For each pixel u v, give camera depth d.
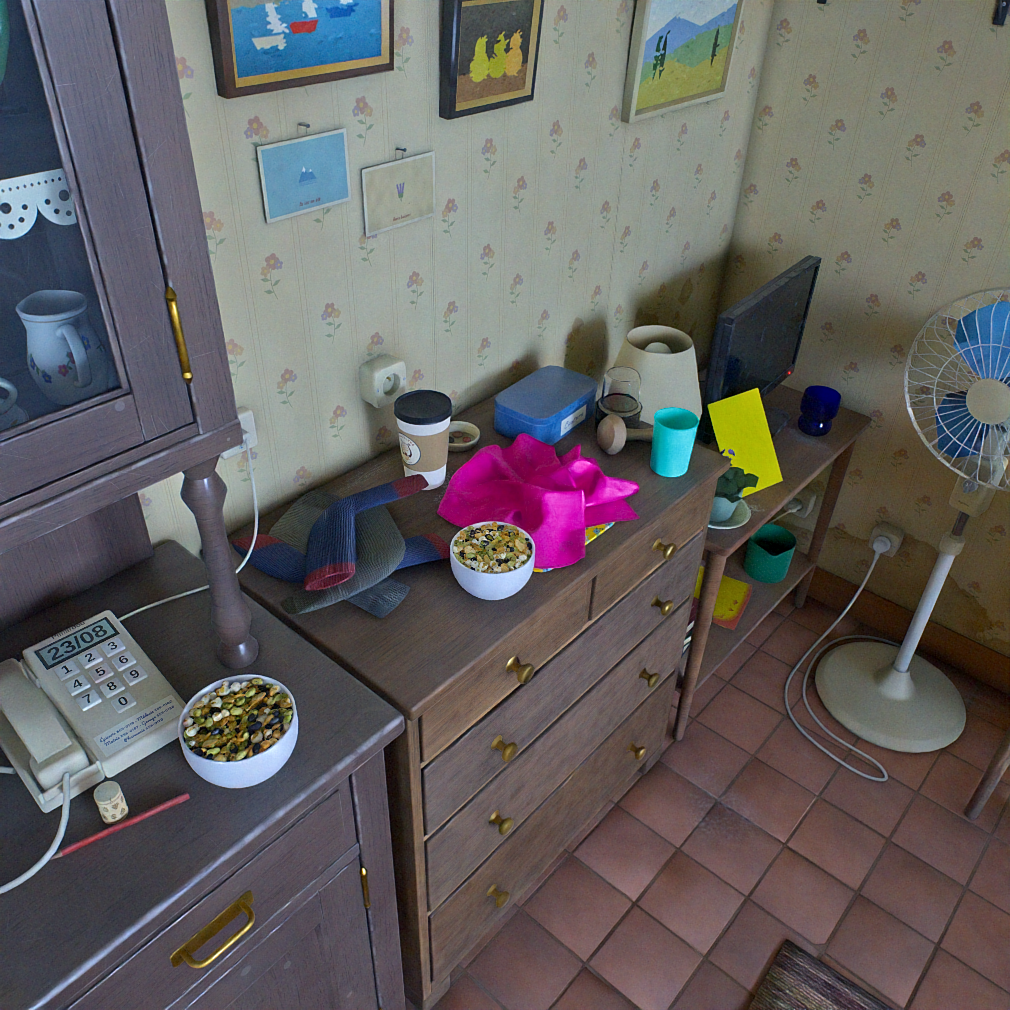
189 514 1.294
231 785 0.907
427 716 1.151
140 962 0.873
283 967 1.109
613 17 1.552
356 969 1.258
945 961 1.717
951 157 1.836
